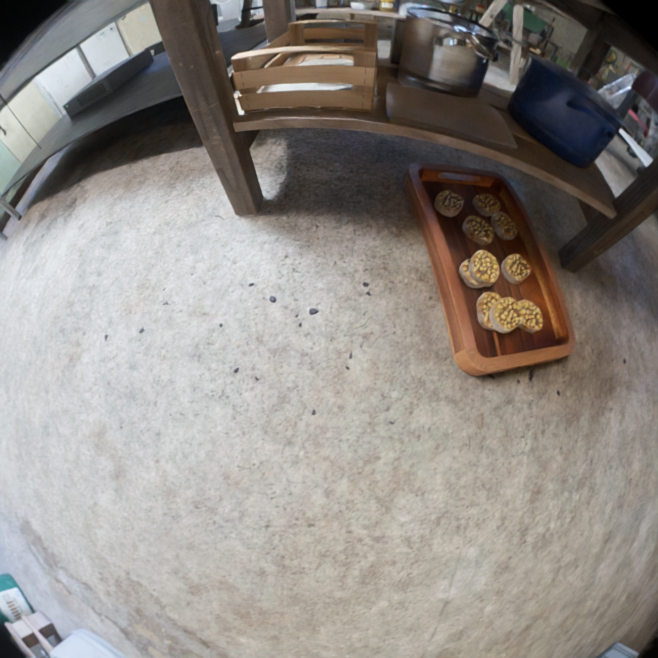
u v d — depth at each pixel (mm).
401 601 354
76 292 511
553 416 439
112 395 448
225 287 503
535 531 378
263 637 325
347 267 512
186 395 452
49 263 546
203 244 530
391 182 572
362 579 371
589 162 297
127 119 767
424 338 478
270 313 489
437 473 420
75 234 567
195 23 122
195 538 385
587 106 183
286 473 422
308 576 373
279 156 599
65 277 526
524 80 255
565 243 547
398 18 273
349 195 559
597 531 355
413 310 491
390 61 402
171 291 503
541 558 357
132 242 541
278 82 270
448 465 423
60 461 402
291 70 249
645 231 618
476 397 452
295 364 467
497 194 562
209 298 498
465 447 430
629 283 529
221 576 366
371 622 341
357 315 488
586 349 473
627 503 362
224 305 494
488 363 413
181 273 513
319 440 436
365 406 450
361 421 444
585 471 403
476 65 244
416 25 207
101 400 445
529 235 496
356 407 450
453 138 314
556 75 181
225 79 247
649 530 311
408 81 334
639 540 311
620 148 891
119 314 492
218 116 289
